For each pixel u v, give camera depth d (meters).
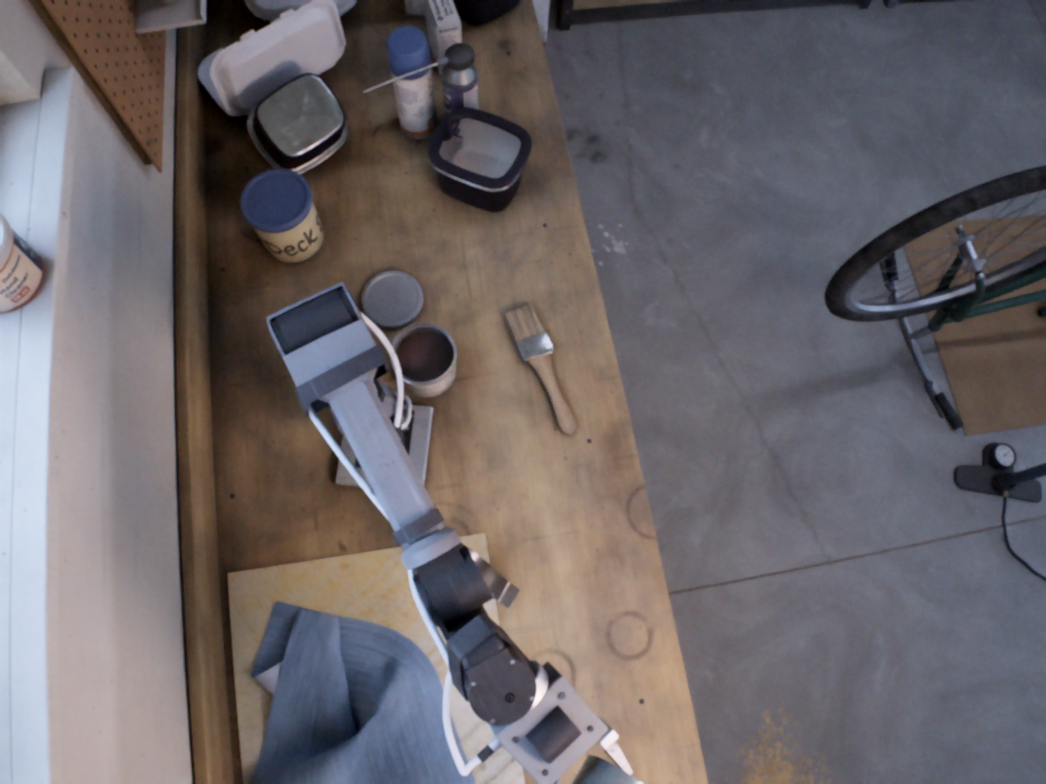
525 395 1.116
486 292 1.168
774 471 2.019
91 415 0.762
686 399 2.077
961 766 1.784
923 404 2.099
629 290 2.179
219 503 1.046
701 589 1.910
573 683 0.987
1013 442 2.072
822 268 2.230
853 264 1.484
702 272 2.208
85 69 0.821
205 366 1.089
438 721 0.961
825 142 2.385
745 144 2.367
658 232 2.247
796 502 1.993
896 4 2.611
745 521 1.972
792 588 1.918
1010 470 2.032
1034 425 2.087
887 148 2.389
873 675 1.852
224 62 1.093
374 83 1.293
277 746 0.942
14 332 0.642
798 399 2.089
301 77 1.118
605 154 2.332
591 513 1.062
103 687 0.693
